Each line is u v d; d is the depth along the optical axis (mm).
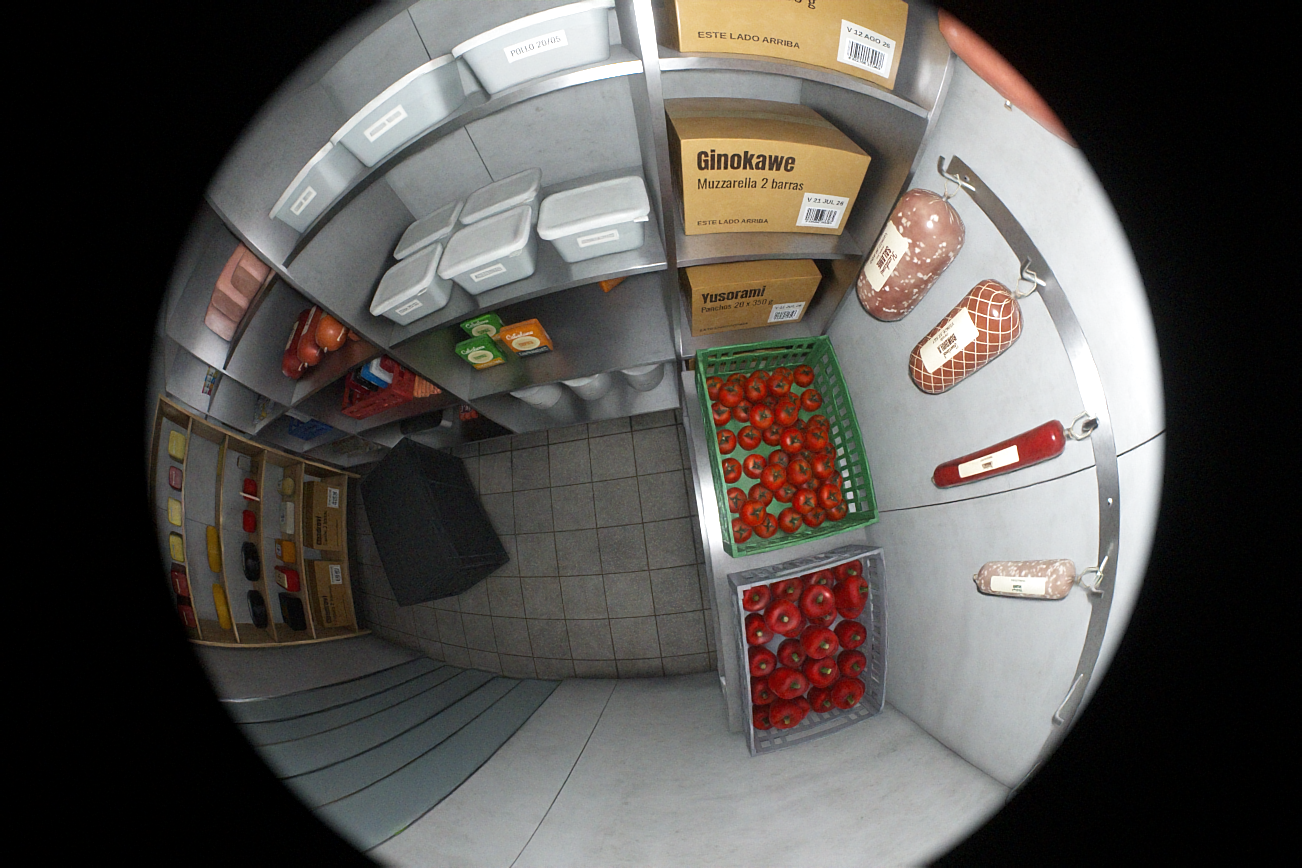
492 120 451
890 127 260
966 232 254
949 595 390
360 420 1008
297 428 897
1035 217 104
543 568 1278
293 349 569
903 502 583
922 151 236
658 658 1126
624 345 940
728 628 713
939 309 385
